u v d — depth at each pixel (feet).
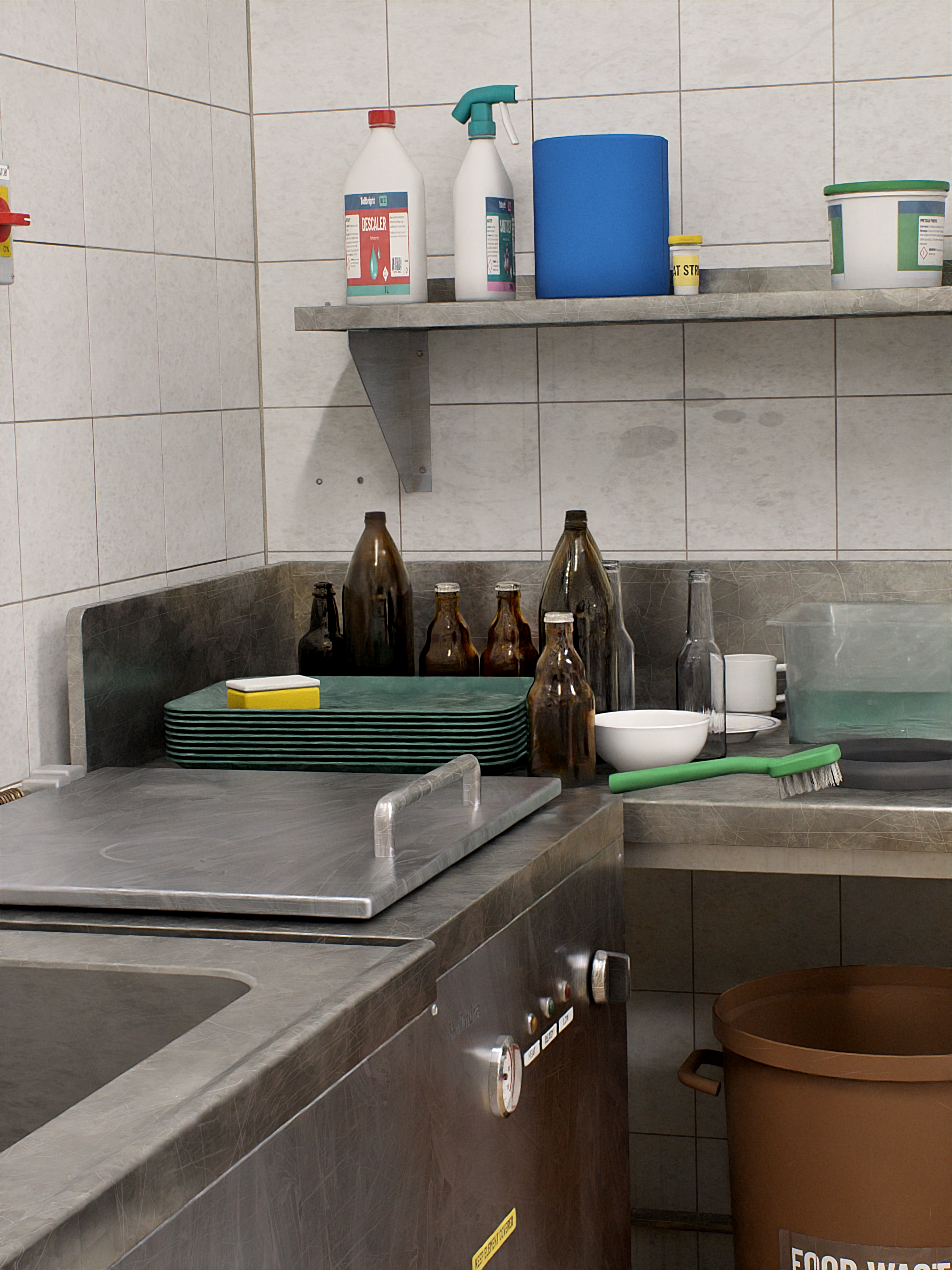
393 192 10.636
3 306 9.153
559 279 10.369
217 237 11.059
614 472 11.115
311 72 11.317
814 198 10.741
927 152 10.588
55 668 9.573
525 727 9.745
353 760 9.378
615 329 11.046
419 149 11.212
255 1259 5.173
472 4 11.074
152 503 10.415
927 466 10.726
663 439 11.037
